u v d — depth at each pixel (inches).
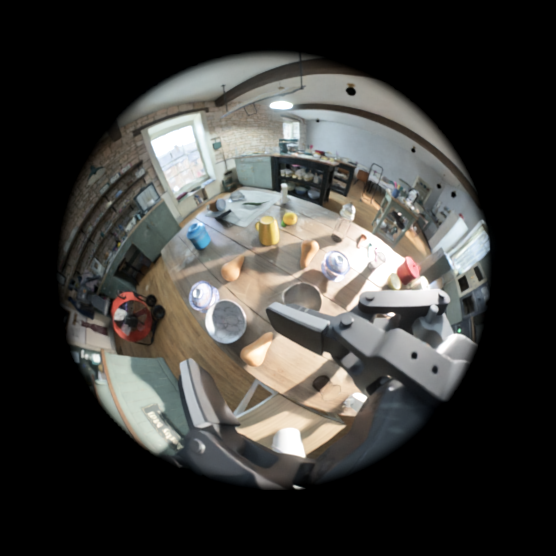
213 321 13.06
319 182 64.40
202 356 35.26
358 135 68.37
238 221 24.16
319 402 7.69
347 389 7.98
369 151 82.34
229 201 29.98
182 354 34.36
